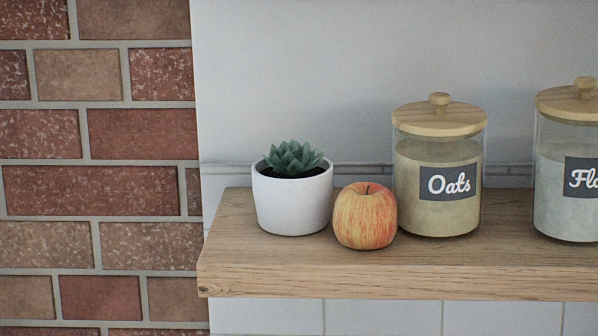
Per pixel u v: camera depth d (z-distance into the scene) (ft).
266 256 3.698
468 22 4.058
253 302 4.511
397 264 3.611
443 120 3.703
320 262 3.642
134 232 4.483
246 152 4.314
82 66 4.244
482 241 3.763
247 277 3.660
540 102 3.649
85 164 4.410
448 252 3.687
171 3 4.127
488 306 4.430
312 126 4.253
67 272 4.592
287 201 3.775
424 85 4.158
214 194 4.353
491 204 4.073
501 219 3.938
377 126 4.231
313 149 4.286
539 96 3.713
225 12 4.120
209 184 4.340
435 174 3.678
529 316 4.431
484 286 3.600
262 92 4.220
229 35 4.151
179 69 4.216
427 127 3.637
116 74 4.246
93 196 4.439
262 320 4.537
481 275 3.587
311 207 3.801
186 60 4.201
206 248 3.773
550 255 3.643
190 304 4.579
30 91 4.318
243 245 3.788
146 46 4.213
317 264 3.630
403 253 3.690
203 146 4.319
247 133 4.285
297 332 4.544
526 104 4.152
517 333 4.462
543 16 4.028
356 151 4.275
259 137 4.287
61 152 4.381
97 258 4.557
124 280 4.567
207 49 4.177
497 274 3.581
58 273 4.597
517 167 4.209
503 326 4.456
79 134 4.353
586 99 3.658
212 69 4.204
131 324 4.656
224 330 4.569
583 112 3.533
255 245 3.785
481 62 4.108
